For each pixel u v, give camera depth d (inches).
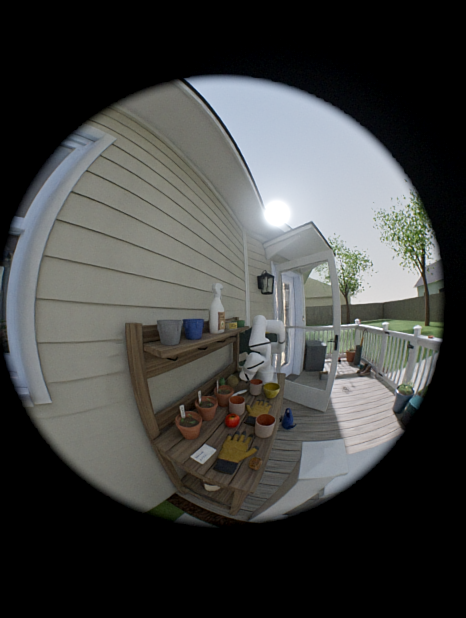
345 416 30.72
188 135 17.60
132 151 11.14
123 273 15.48
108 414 9.86
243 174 33.65
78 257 9.32
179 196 24.65
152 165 16.25
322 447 4.61
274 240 67.68
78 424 5.27
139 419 13.86
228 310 45.43
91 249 10.81
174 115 9.88
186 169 25.64
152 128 11.80
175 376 22.51
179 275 25.59
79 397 7.26
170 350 14.04
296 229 55.35
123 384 13.48
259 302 68.97
